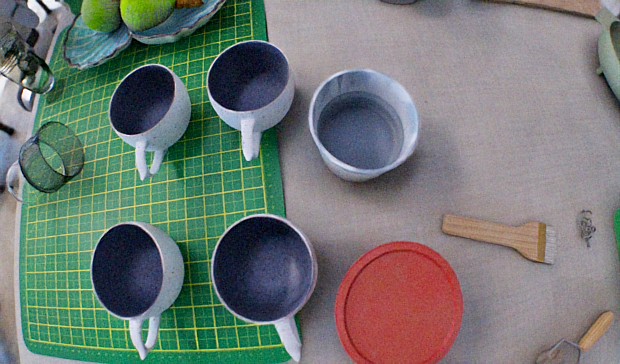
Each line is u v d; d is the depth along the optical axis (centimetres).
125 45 36.3
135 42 41.3
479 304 30.4
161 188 34.8
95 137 37.2
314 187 34.6
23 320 30.5
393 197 34.0
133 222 26.5
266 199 34.1
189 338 30.3
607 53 33.0
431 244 32.4
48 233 33.8
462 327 29.8
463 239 32.4
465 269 31.5
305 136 36.2
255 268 31.2
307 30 40.4
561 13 42.1
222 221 33.6
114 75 39.8
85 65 35.6
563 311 29.2
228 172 35.0
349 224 33.4
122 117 32.4
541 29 40.6
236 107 35.8
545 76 38.0
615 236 31.0
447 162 34.8
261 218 27.9
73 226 34.0
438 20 40.7
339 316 23.3
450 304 23.2
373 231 33.1
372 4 41.6
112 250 28.5
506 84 37.6
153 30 40.5
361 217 33.5
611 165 33.8
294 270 30.9
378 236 32.9
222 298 24.4
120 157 36.2
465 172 34.4
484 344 29.1
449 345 22.2
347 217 33.6
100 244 26.1
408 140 29.4
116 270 29.2
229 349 30.0
